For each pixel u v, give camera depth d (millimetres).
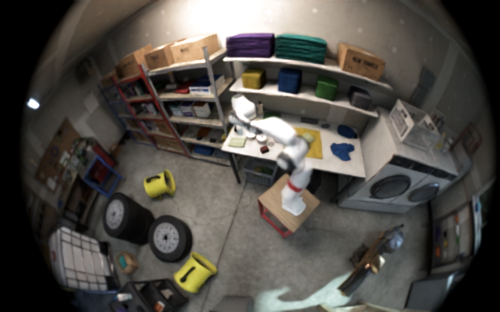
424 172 825
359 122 1534
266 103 1761
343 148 1358
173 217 1716
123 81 1328
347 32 825
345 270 1325
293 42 894
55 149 961
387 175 1067
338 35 884
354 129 1604
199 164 2475
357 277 991
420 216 1461
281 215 1216
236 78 1570
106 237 1517
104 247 1256
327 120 1687
